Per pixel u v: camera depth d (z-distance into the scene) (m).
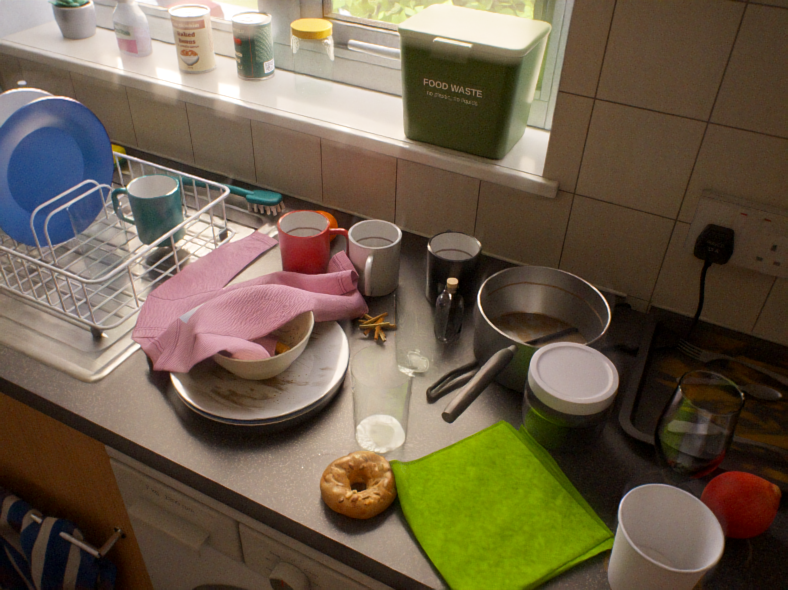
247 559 0.915
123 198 1.320
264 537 0.862
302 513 0.787
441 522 0.775
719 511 0.750
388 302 1.092
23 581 1.326
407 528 0.776
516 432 0.879
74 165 1.153
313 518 0.782
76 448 1.007
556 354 0.855
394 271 1.086
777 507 0.746
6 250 0.997
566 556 0.745
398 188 1.218
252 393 0.909
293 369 0.947
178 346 0.928
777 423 0.912
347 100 1.285
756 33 0.845
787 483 0.817
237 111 1.265
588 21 0.925
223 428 0.880
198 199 1.319
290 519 0.782
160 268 1.149
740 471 0.829
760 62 0.860
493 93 1.042
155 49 1.463
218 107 1.281
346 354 0.950
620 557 0.687
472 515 0.783
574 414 0.801
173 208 1.129
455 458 0.845
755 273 1.007
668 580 0.650
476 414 0.913
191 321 0.925
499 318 1.058
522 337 1.027
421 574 0.733
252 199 1.263
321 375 0.929
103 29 1.553
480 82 1.041
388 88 1.310
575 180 1.057
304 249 1.069
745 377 0.979
